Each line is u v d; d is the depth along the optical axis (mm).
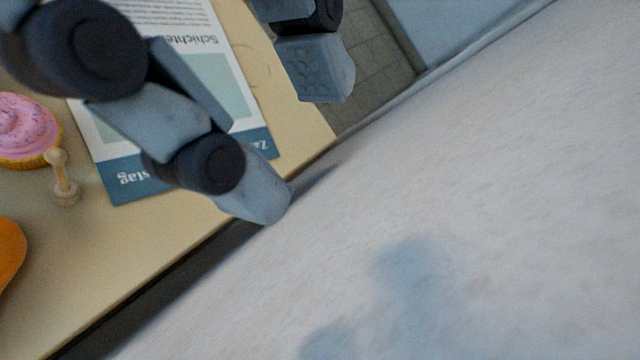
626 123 97
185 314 264
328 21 82
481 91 305
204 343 167
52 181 295
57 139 279
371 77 1889
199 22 428
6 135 247
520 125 155
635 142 86
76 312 279
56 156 212
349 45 1851
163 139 56
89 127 320
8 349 250
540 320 58
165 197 347
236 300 202
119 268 306
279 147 452
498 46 629
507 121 173
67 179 261
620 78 129
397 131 450
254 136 429
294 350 103
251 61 466
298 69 95
